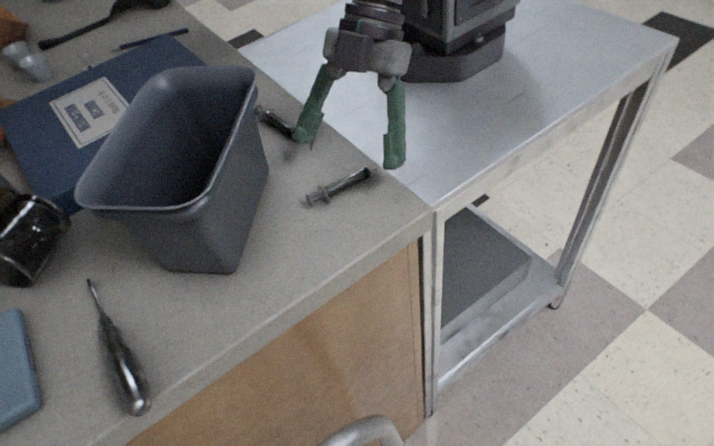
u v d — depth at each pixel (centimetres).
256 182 56.1
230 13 288.2
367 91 76.4
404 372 83.9
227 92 53.4
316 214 55.9
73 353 48.0
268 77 75.4
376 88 76.7
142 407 41.1
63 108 70.0
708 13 228.2
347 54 47.4
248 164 53.1
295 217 56.0
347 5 48.0
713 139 176.9
